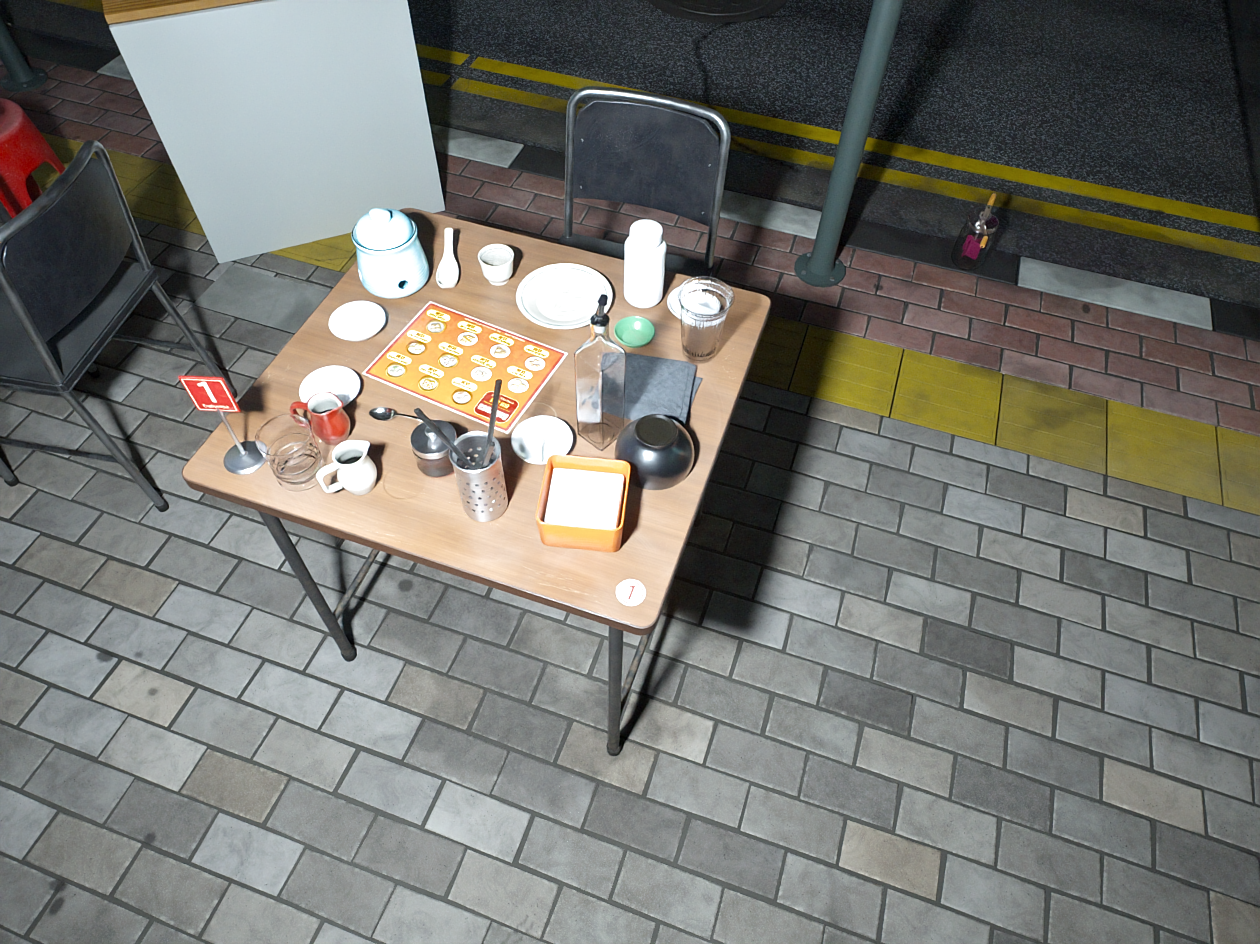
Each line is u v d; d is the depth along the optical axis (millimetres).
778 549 2167
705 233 2927
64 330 1918
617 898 1676
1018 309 2729
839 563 2146
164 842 1719
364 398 1451
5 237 1560
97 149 1752
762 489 2279
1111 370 2575
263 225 2733
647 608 1224
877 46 2184
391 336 1541
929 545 2188
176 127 2404
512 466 1371
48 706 1881
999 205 3051
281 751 1834
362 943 1620
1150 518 2253
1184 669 1996
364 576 1901
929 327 2669
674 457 1320
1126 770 1850
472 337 1542
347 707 1895
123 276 2030
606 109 1923
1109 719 1920
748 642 2014
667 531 1303
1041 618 2067
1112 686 1965
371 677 1937
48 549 2120
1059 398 2500
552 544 1271
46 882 1670
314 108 2520
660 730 1879
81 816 1748
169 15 2204
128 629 1995
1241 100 3511
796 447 2371
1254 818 1797
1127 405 2493
